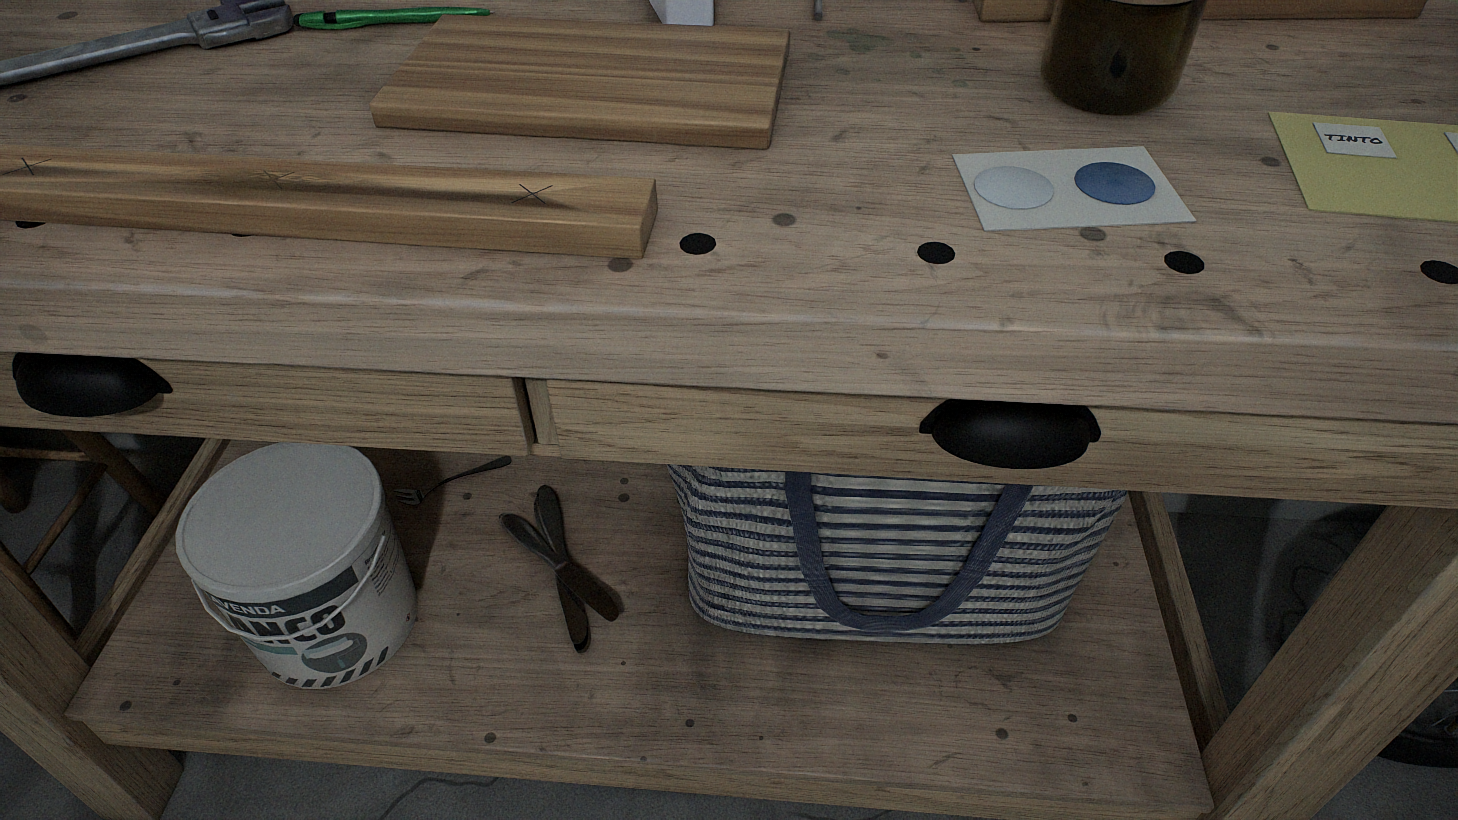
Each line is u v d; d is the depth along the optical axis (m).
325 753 1.009
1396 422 0.532
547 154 0.554
